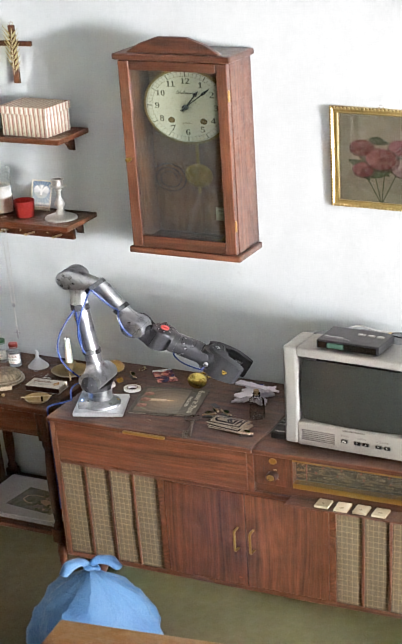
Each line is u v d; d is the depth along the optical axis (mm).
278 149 3709
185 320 4093
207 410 3885
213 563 3898
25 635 4022
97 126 3904
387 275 3753
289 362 3531
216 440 3704
